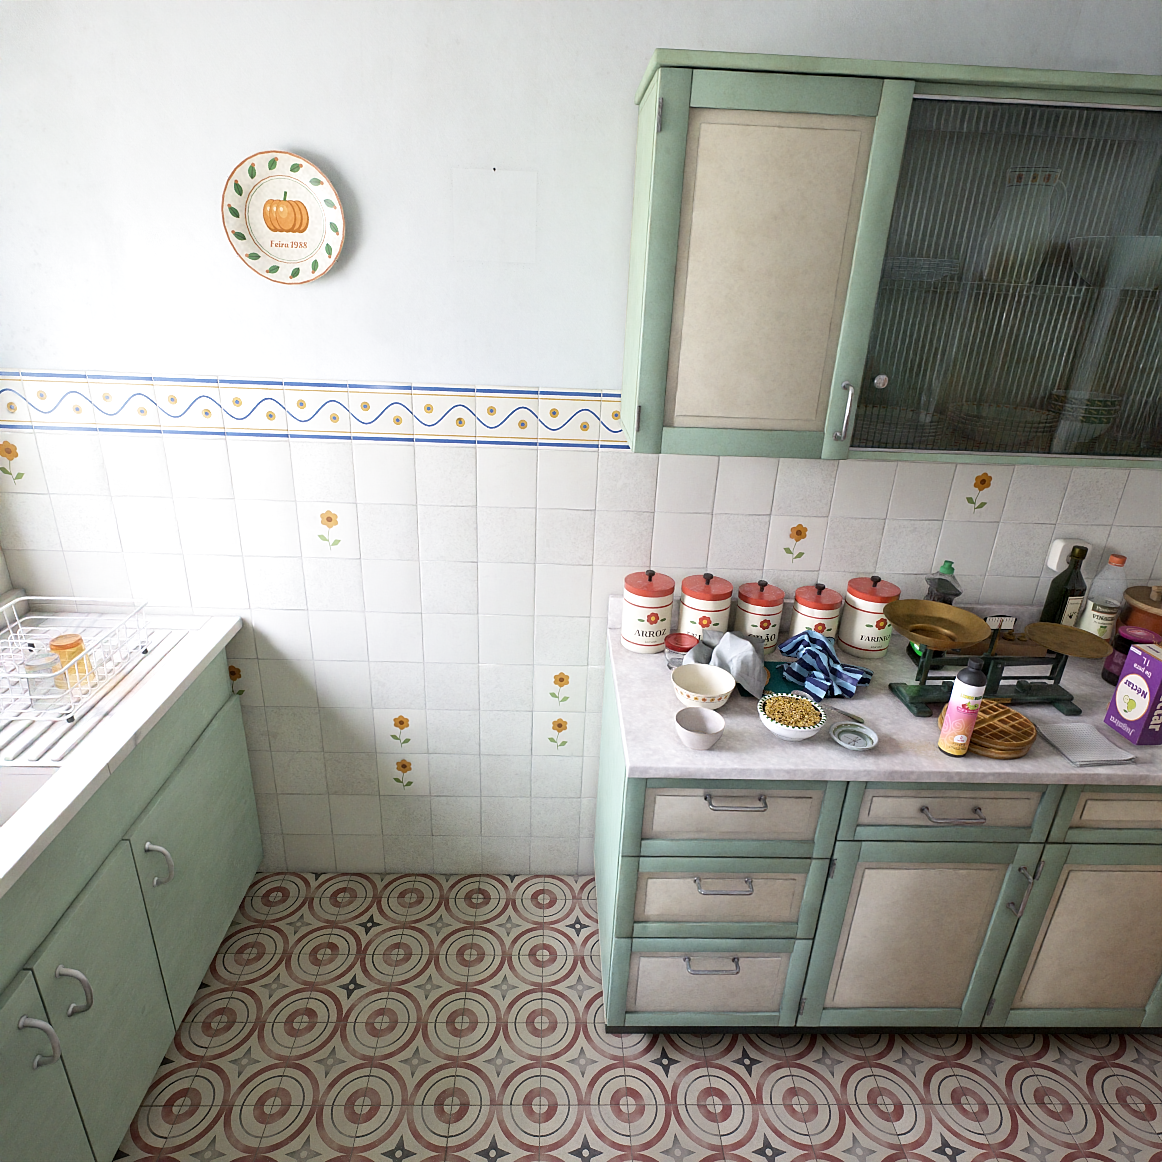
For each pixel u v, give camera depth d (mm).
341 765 2147
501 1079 1731
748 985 1700
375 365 1728
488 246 1638
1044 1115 1703
